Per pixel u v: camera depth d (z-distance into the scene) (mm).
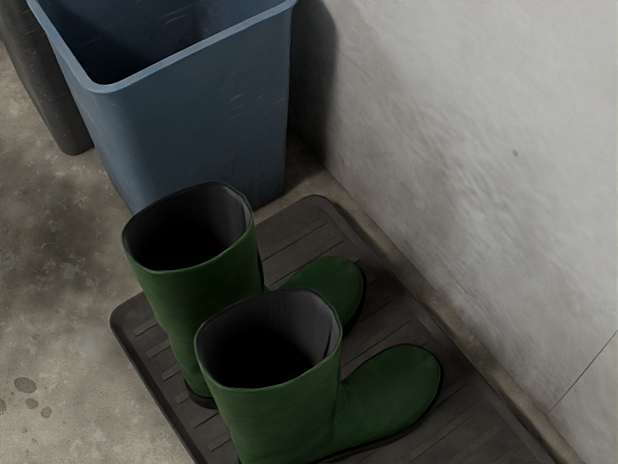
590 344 775
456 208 897
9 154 1234
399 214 1048
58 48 801
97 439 952
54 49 912
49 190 1187
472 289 966
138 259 696
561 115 638
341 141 1092
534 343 888
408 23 778
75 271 1100
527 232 785
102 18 978
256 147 1019
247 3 964
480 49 694
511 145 732
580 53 574
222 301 712
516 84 673
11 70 1355
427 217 977
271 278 1044
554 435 938
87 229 1142
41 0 887
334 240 1077
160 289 649
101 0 955
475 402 933
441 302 1059
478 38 687
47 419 967
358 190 1130
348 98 999
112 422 966
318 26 963
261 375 762
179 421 930
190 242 758
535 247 785
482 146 779
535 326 866
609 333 732
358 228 1133
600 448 857
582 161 644
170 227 719
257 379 764
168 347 989
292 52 1078
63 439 951
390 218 1081
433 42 757
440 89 793
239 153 1005
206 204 722
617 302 696
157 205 681
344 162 1122
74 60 788
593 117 601
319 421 727
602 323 736
